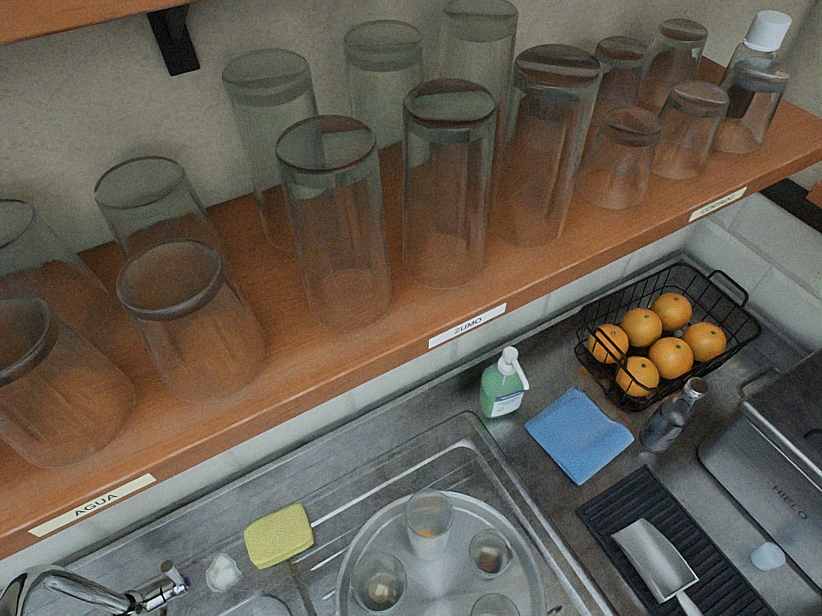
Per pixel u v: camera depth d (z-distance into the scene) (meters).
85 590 0.597
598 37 0.577
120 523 0.769
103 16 0.159
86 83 0.365
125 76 0.374
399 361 0.395
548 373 1.002
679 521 0.826
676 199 0.475
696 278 1.089
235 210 0.474
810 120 0.547
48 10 0.152
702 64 0.619
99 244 0.452
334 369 0.370
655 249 1.054
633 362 0.928
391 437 0.927
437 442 0.917
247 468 0.850
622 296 1.002
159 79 0.386
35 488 0.321
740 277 1.025
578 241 0.444
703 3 0.624
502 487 0.868
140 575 0.796
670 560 0.781
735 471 0.821
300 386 0.362
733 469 0.824
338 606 0.752
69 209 0.419
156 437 0.341
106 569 0.791
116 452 0.335
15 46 0.331
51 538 0.709
